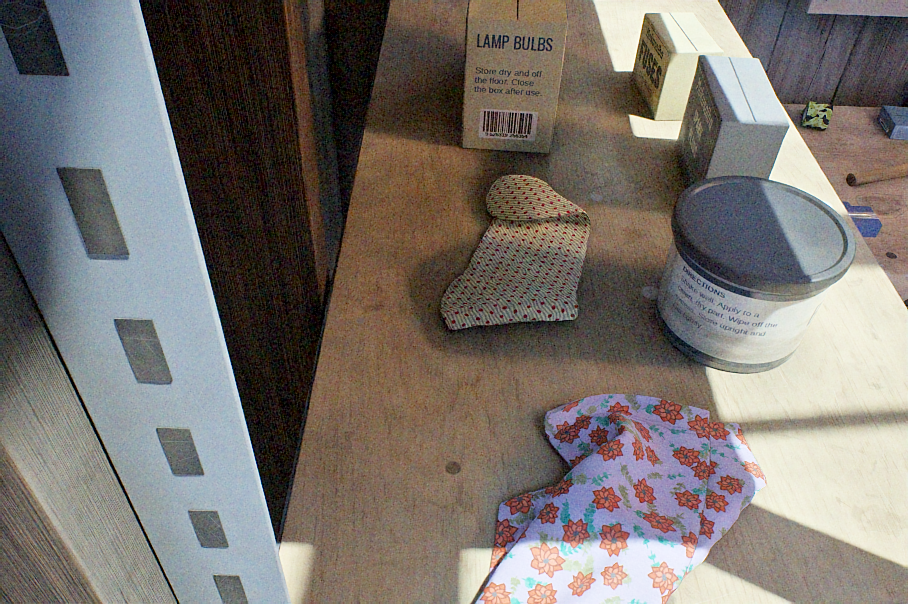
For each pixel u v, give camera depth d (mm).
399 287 537
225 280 513
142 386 176
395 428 445
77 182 137
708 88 586
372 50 1038
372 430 444
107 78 123
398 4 911
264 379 582
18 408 156
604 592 358
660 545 370
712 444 437
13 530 174
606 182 642
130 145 132
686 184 632
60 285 155
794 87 1856
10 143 132
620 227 596
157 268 151
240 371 576
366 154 663
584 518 380
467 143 670
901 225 1439
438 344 497
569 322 515
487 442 440
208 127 432
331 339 497
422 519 402
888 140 1672
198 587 245
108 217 142
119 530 207
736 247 447
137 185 138
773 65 1818
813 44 1781
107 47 120
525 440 442
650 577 362
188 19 389
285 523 398
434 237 580
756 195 488
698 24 719
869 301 540
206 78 412
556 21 592
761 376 484
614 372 483
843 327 520
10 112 128
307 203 468
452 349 494
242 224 480
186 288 155
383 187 627
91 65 122
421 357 488
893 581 384
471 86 633
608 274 554
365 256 561
